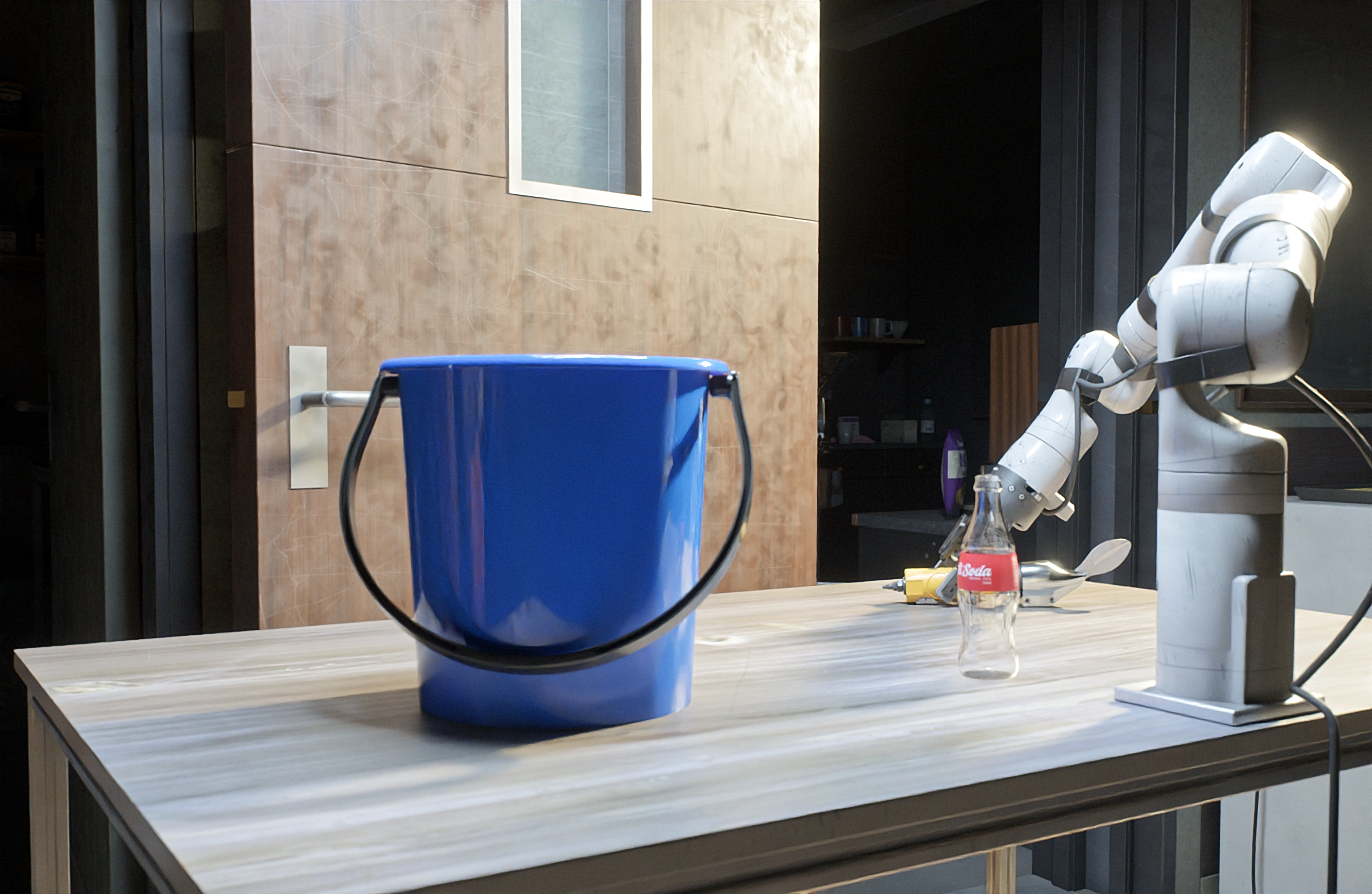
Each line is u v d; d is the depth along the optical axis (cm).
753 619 152.8
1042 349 293.5
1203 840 274.4
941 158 663.1
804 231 208.8
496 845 72.1
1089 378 160.9
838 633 142.9
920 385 680.0
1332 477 291.0
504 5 171.5
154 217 169.9
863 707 106.4
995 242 625.0
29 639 452.5
